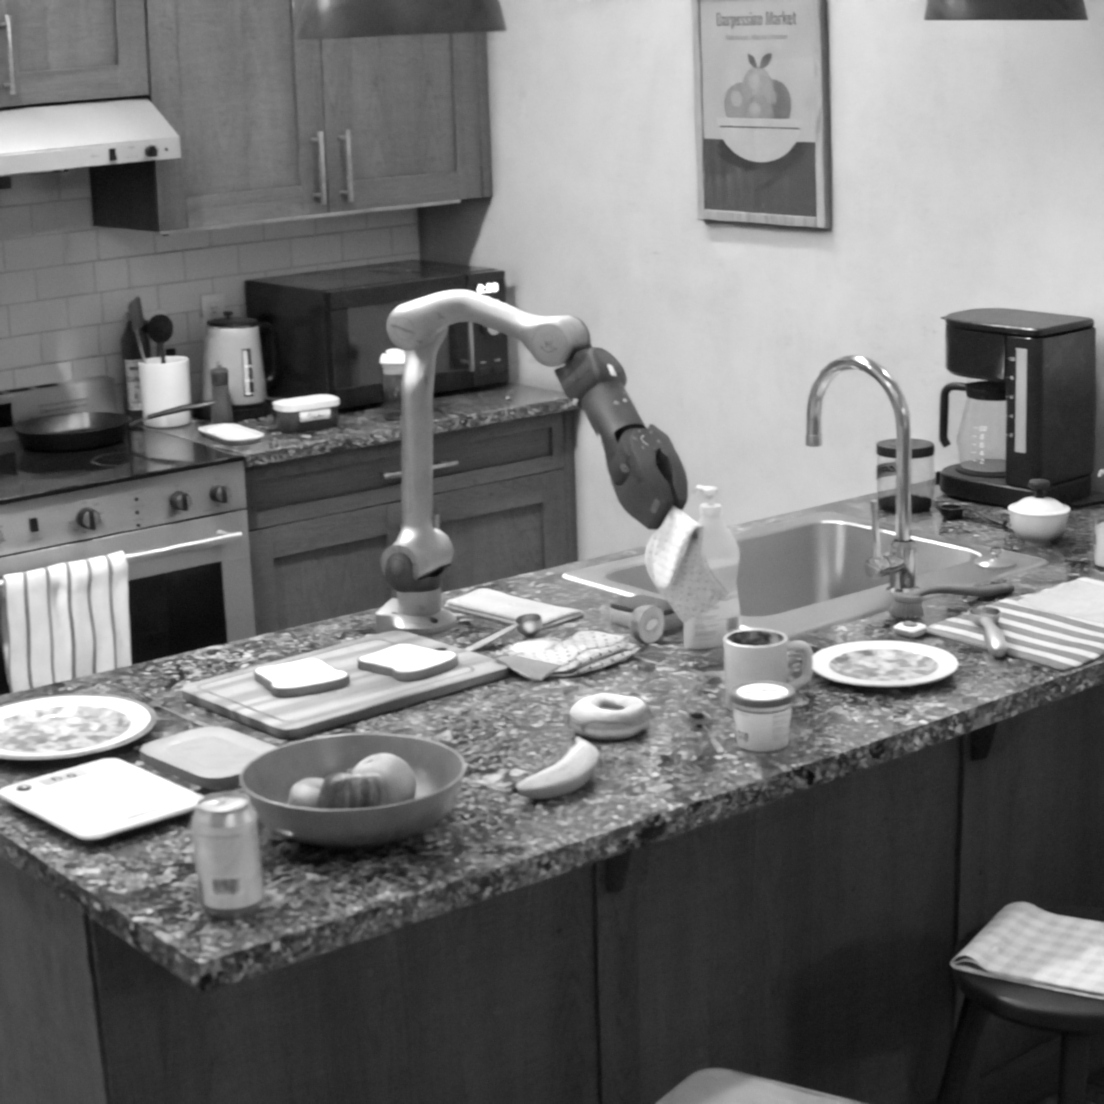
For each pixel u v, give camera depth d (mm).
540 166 5000
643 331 4824
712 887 2906
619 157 4773
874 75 4128
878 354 4270
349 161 4841
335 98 4835
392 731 2716
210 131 4661
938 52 3987
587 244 4920
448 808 2332
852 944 3117
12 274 4759
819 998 3094
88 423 4804
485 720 2747
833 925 3081
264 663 3021
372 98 4907
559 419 5053
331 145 4853
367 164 4933
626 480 2864
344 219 5288
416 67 4966
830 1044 3131
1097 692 3388
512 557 5052
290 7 4724
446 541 3181
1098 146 3738
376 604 4831
